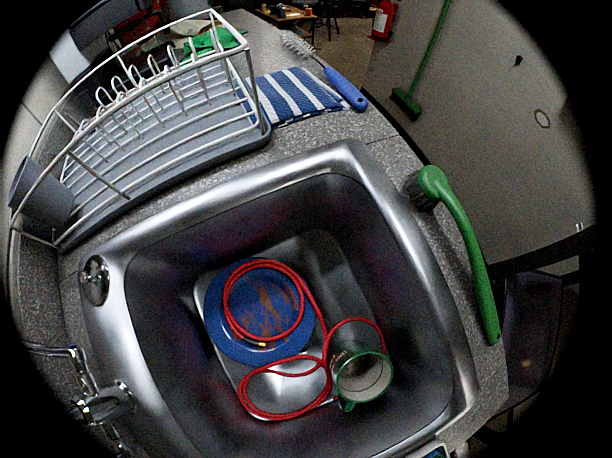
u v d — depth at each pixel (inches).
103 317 6.29
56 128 7.78
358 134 9.68
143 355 5.97
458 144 36.90
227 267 13.28
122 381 5.18
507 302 14.57
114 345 5.88
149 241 7.65
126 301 6.74
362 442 5.55
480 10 11.24
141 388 5.28
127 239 7.66
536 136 16.64
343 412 8.82
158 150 9.32
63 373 3.62
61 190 6.21
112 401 3.74
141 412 4.73
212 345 11.99
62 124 8.54
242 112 9.99
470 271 7.24
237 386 11.04
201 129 9.67
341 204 10.93
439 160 45.11
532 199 21.95
